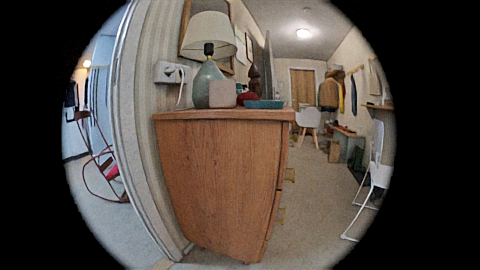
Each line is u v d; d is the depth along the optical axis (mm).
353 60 1405
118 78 298
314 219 791
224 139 351
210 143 371
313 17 1229
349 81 1833
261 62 2154
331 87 2679
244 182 354
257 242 389
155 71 425
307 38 2077
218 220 433
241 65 1263
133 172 374
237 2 1077
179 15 453
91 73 1091
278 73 3983
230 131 339
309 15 1216
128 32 260
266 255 577
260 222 363
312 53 2865
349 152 1535
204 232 494
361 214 581
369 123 1228
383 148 811
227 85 361
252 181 344
